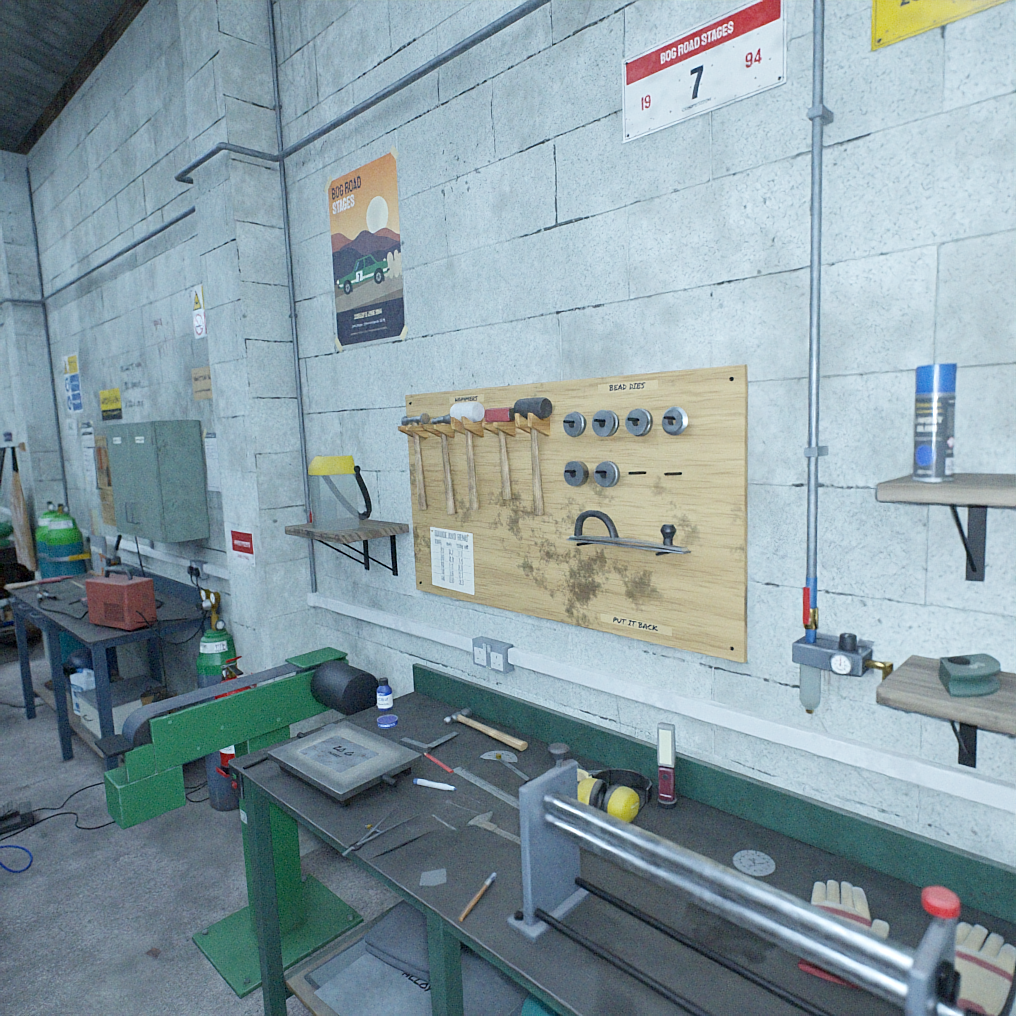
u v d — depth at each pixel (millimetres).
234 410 2861
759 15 1438
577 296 1849
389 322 2419
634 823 1635
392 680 2668
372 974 2097
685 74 1564
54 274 5160
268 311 2796
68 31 4108
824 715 1516
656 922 1255
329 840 1696
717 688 1692
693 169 1582
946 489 1094
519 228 1964
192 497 3629
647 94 1635
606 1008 1126
